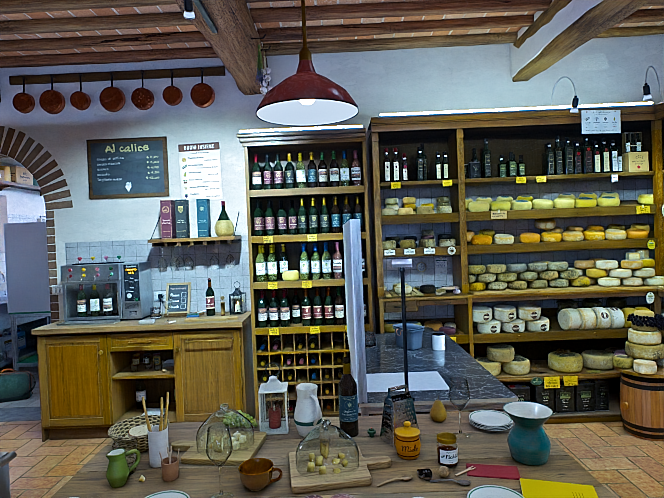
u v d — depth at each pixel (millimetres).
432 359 2808
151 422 1908
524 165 3779
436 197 4072
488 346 3789
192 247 4115
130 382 4024
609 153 3766
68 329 3622
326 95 1417
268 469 1510
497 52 4057
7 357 5730
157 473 1588
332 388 3986
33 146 4123
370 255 4102
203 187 4105
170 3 3072
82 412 3677
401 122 3712
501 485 1428
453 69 4064
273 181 4085
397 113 3677
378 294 3759
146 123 4106
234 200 4109
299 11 3305
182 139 4105
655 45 4038
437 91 4069
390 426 1731
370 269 3765
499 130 3876
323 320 4060
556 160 3779
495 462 1569
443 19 3602
